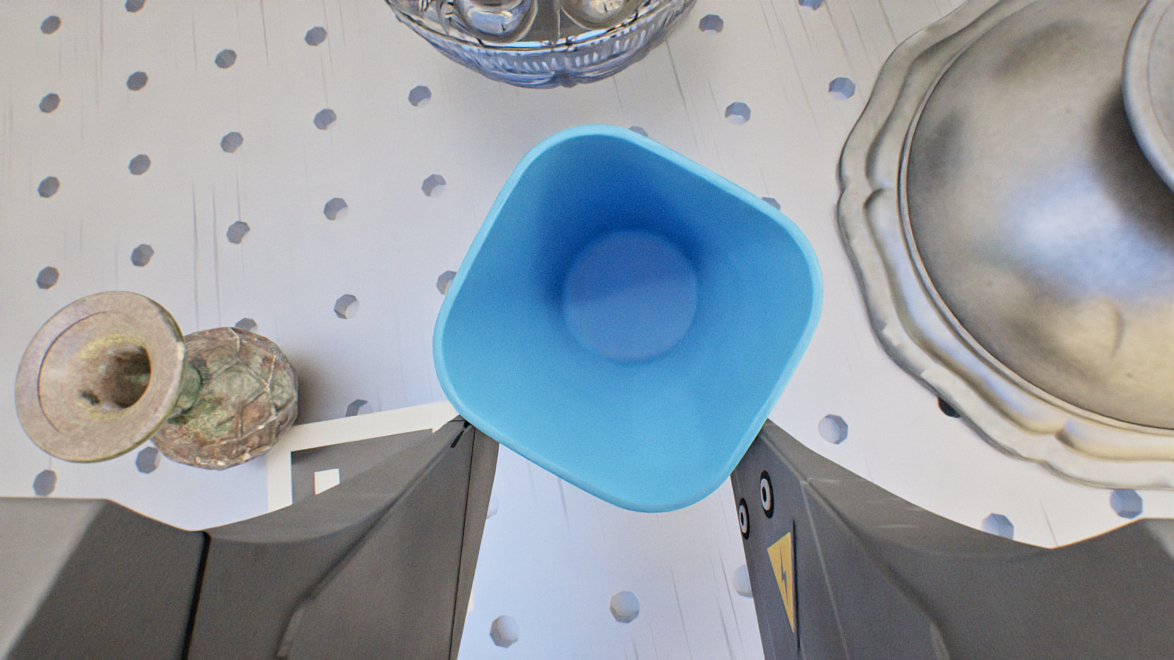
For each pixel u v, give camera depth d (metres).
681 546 0.270
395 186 0.324
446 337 0.125
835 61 0.317
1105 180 0.226
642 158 0.126
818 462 0.105
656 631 0.263
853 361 0.281
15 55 0.367
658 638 0.262
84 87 0.357
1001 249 0.243
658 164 0.125
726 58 0.323
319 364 0.305
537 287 0.184
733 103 0.318
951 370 0.270
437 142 0.327
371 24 0.348
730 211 0.130
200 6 0.363
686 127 0.316
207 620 0.050
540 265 0.175
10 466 0.307
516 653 0.266
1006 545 0.069
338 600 0.071
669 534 0.272
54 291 0.328
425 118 0.331
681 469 0.134
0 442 0.311
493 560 0.276
